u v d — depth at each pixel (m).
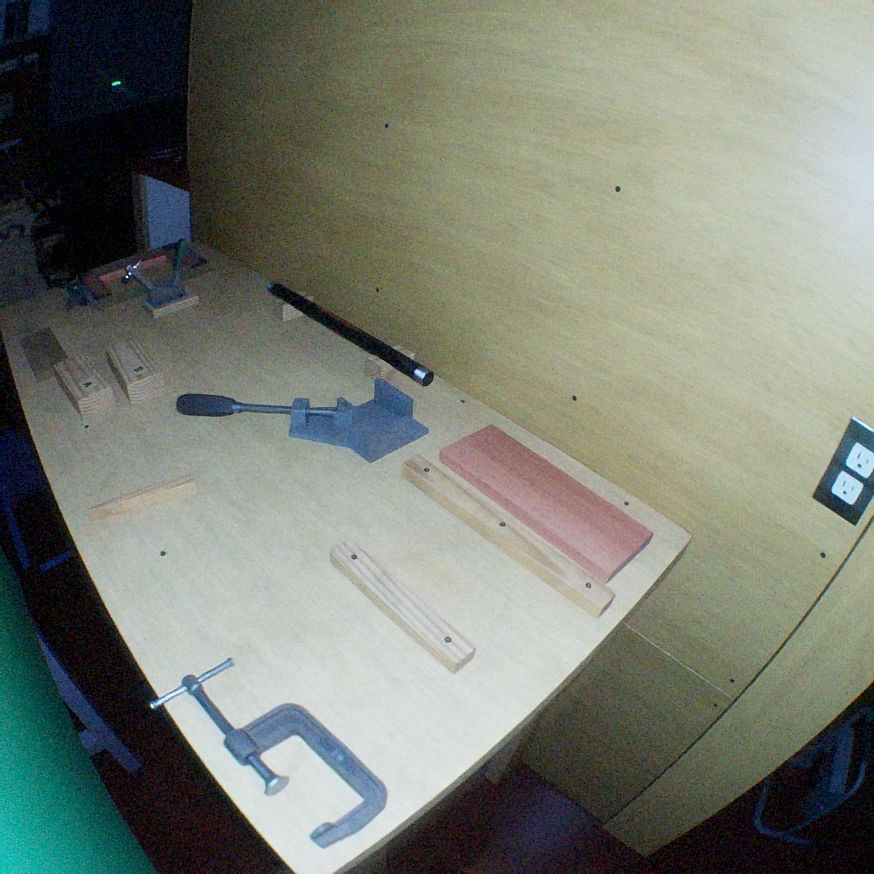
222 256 1.362
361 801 0.428
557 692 0.563
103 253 3.891
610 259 0.665
